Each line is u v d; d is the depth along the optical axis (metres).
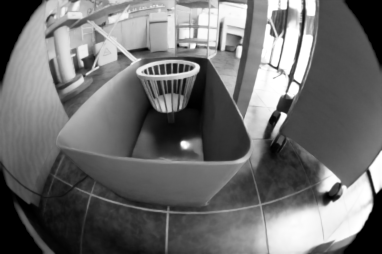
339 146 0.187
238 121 0.155
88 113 0.184
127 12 1.949
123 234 0.194
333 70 0.148
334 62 0.134
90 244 0.134
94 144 0.200
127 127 0.352
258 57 0.255
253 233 0.211
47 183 0.206
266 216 0.242
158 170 0.108
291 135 0.340
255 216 0.248
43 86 0.212
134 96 0.398
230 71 1.146
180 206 0.265
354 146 0.131
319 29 0.122
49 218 0.111
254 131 0.501
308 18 0.491
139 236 0.201
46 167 0.232
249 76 0.292
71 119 0.138
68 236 0.112
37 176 0.164
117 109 0.295
